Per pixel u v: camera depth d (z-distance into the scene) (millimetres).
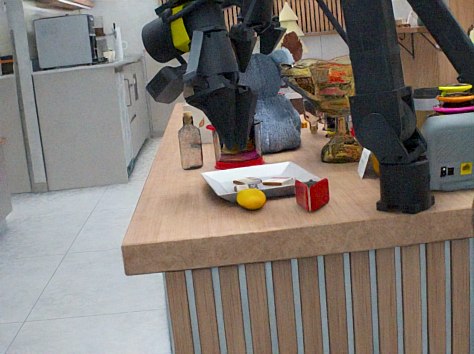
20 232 4099
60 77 5122
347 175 1046
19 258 3564
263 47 1365
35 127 5174
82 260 3435
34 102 5137
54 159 5239
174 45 925
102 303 2824
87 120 5195
